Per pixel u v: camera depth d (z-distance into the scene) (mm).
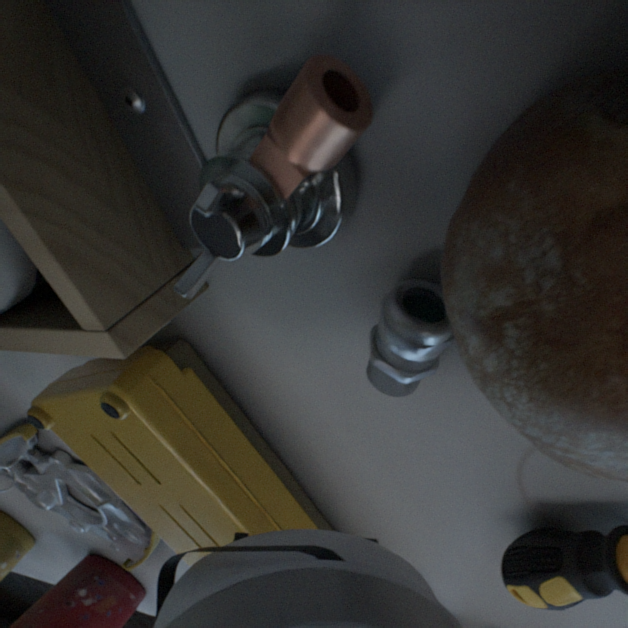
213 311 281
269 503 326
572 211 135
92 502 481
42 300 276
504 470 270
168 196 242
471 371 169
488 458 269
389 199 204
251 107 192
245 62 195
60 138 216
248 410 324
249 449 319
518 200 139
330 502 352
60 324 251
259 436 332
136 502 348
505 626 361
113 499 464
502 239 141
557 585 257
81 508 519
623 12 148
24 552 640
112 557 585
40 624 548
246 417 328
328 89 176
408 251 215
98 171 227
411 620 119
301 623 109
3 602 5833
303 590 119
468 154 184
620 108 132
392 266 222
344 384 277
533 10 154
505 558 276
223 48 195
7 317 271
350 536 180
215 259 196
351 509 347
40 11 208
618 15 148
